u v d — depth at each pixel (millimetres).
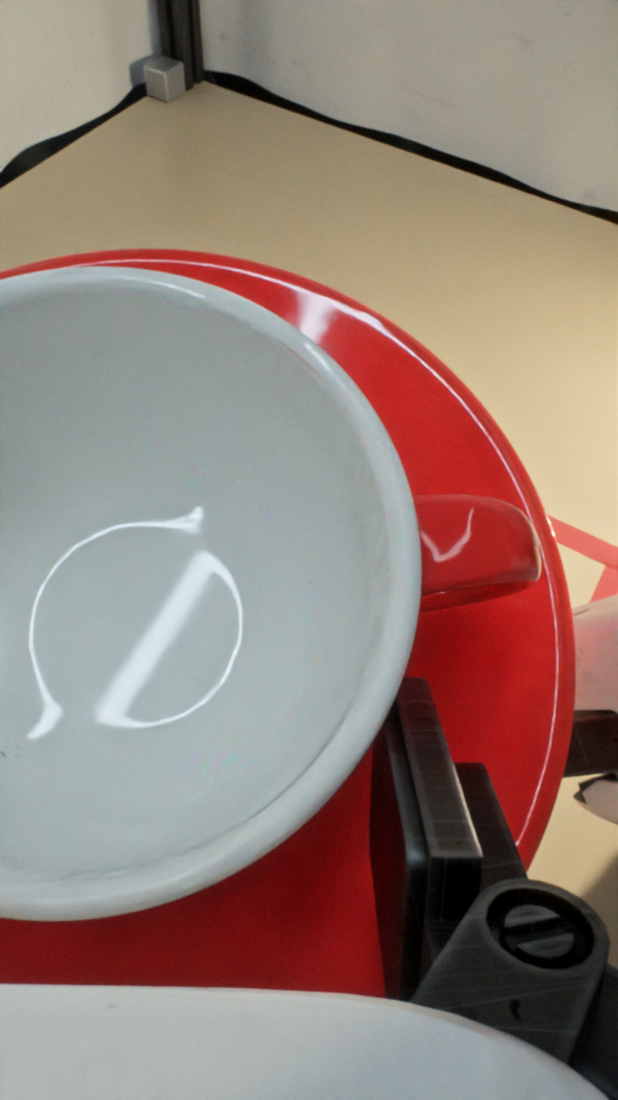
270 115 730
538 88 622
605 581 444
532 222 647
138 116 719
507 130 661
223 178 666
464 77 649
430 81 667
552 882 350
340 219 638
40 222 619
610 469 493
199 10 710
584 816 367
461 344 556
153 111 726
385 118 712
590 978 62
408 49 657
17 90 644
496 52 623
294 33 698
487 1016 59
